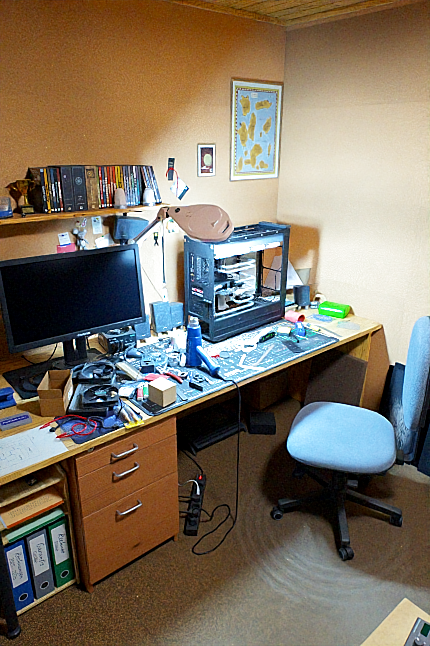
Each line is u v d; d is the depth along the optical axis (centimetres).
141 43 230.6
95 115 225.9
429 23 223.0
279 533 225.2
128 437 183.1
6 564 167.0
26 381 208.9
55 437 170.4
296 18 274.2
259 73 280.9
